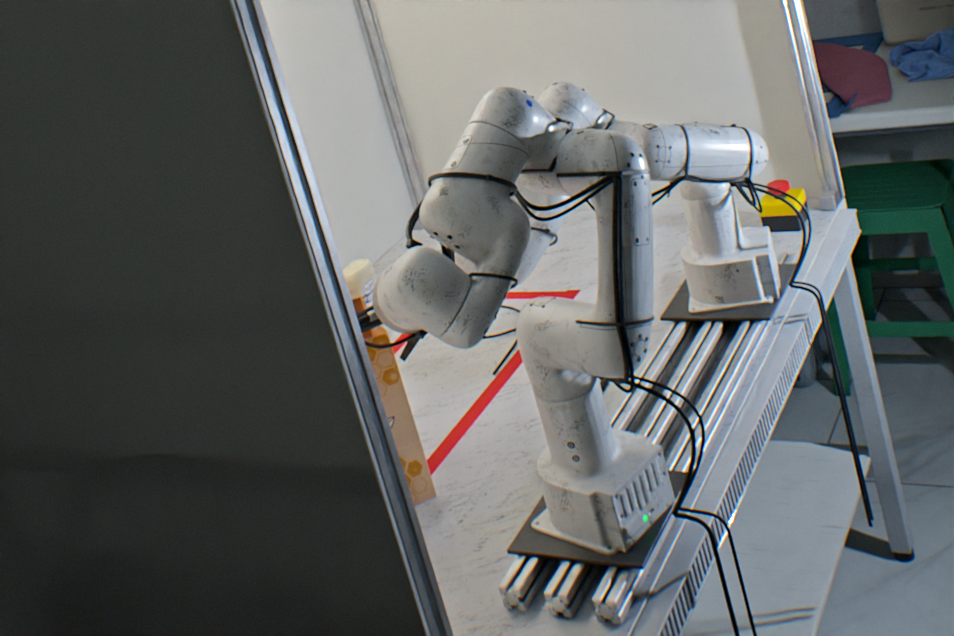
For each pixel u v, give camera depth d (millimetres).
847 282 2306
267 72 989
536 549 1491
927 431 2797
